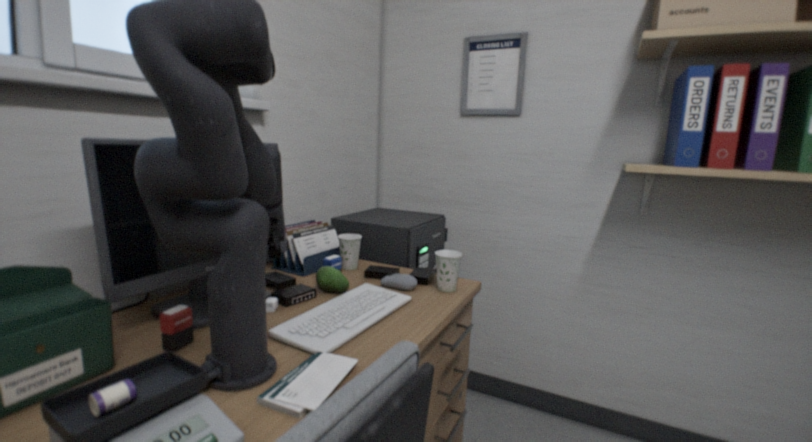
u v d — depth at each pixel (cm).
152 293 105.2
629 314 159.3
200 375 56.4
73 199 86.7
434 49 179.9
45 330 60.5
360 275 129.7
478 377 193.1
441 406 111.2
